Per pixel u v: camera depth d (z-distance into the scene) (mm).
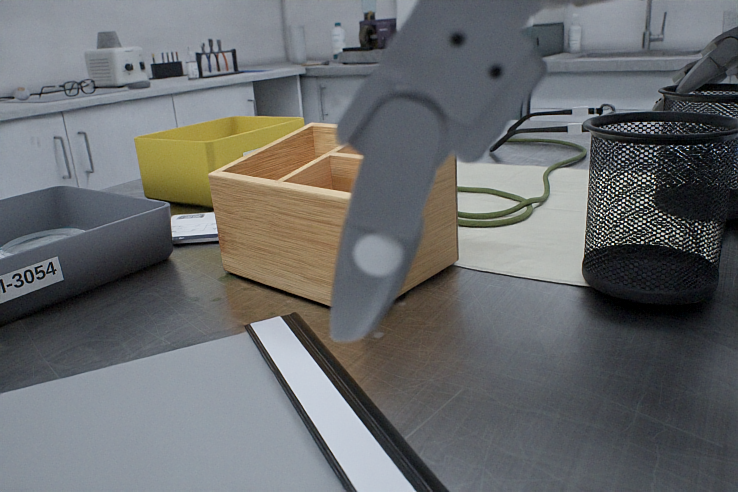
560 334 331
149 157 641
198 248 504
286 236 386
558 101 2372
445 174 402
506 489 223
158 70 2751
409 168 117
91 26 2588
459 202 583
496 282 402
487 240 478
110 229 429
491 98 111
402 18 2629
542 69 111
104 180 2059
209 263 469
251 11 3395
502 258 440
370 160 118
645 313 347
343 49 2886
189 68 2479
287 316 361
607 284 362
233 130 774
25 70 2373
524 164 724
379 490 220
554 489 222
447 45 109
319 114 2993
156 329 366
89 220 547
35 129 1832
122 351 342
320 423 260
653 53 2546
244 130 769
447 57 109
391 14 3254
